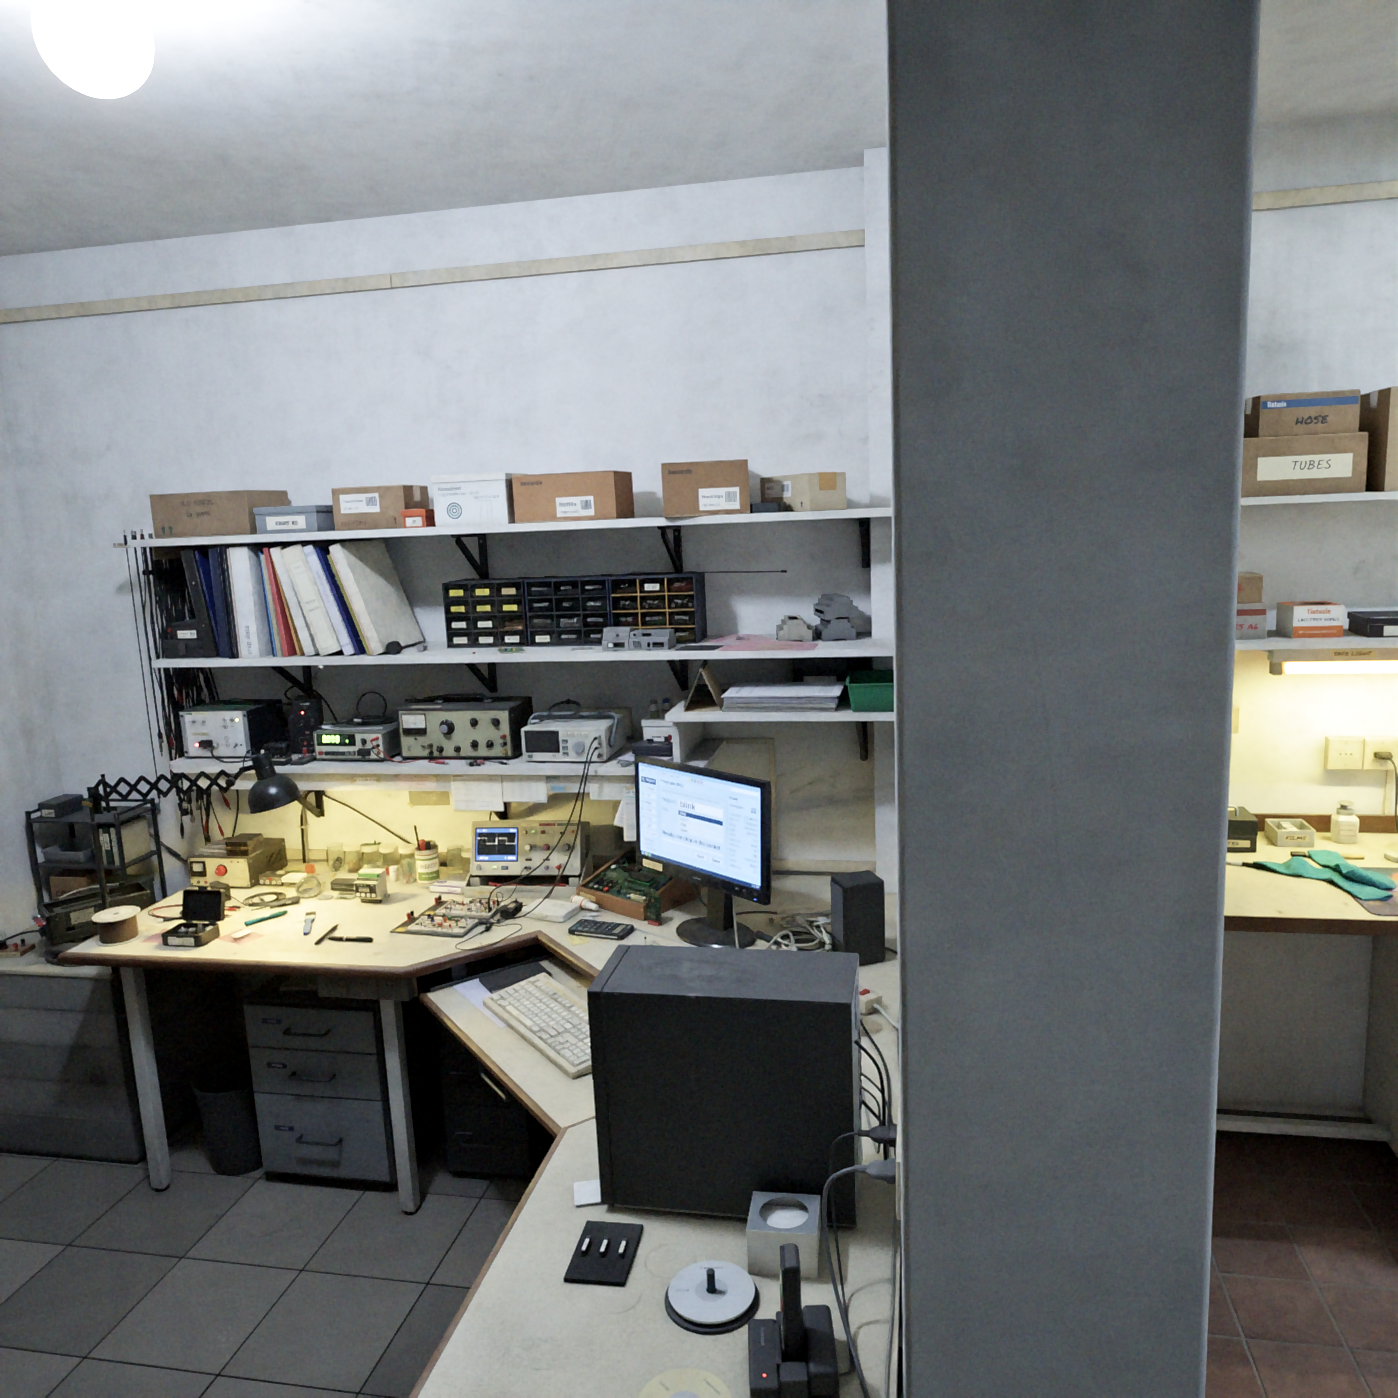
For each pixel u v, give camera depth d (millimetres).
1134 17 359
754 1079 1630
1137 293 373
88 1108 3224
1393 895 2442
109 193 2832
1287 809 2961
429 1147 3245
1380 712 2873
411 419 3251
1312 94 2496
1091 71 364
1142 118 363
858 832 3206
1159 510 384
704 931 2786
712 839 2689
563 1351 1440
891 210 385
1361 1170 2945
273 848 3440
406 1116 2885
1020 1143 435
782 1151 1642
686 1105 1660
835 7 1948
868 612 3088
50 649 3637
